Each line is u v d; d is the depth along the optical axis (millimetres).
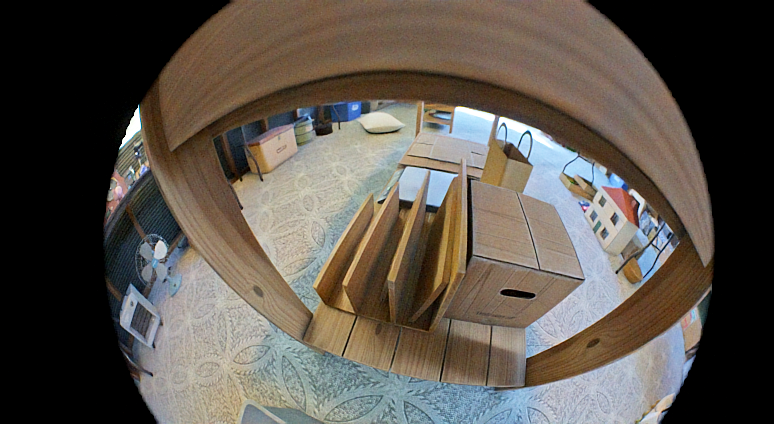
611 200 914
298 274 775
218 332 514
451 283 279
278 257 825
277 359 520
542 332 642
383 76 79
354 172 1385
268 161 1371
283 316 344
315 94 90
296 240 905
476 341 449
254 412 247
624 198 763
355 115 2788
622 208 788
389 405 475
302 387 473
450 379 384
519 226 354
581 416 339
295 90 87
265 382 448
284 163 1569
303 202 1120
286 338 582
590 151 74
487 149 1330
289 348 559
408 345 440
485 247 308
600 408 323
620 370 413
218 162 140
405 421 440
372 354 418
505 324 458
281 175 1392
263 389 427
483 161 1086
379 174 1369
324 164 1496
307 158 1612
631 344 113
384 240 593
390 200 558
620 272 870
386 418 443
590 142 70
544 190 1484
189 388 260
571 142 77
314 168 1448
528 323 434
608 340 168
